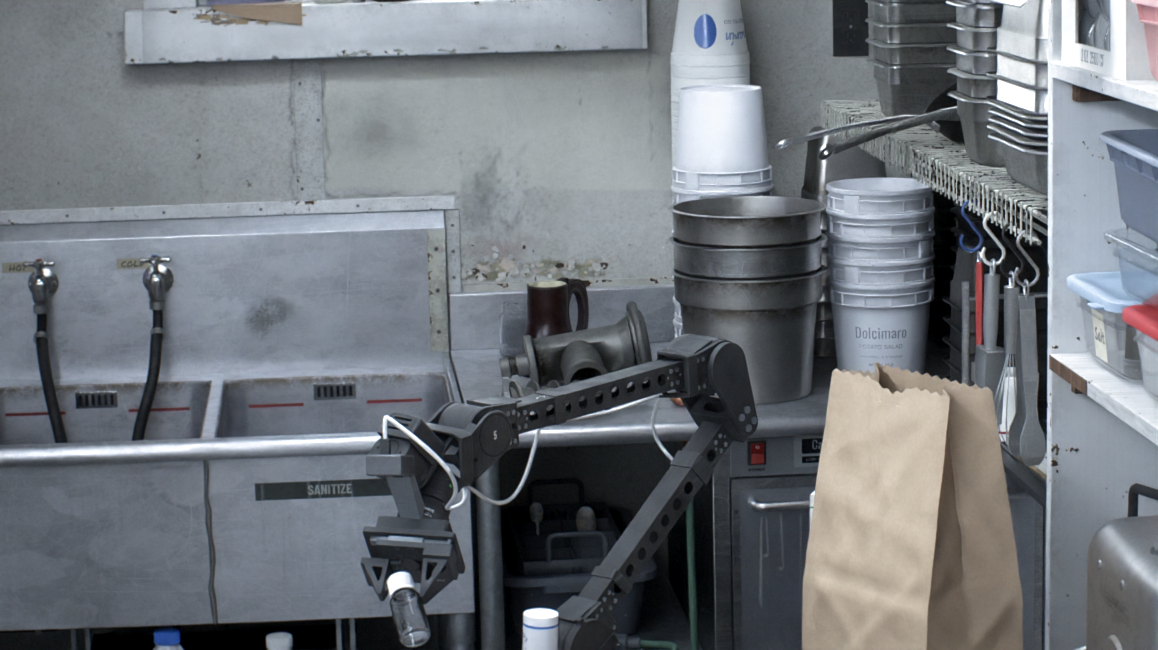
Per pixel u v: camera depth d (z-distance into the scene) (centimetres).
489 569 448.7
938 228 503.0
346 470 442.3
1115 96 306.3
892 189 483.0
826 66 519.6
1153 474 342.6
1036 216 348.9
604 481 522.9
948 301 440.2
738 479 453.3
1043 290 431.4
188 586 440.3
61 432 478.8
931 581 298.8
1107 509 342.2
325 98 504.5
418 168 509.1
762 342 458.1
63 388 493.7
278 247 503.6
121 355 501.2
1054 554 341.8
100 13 495.4
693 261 458.6
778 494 454.8
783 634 458.1
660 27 513.3
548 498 521.5
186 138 501.1
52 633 508.6
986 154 385.8
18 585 435.5
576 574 470.6
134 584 438.7
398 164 508.4
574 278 516.8
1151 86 298.9
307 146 504.4
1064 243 336.7
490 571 448.7
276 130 503.8
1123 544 268.4
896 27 441.8
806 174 507.4
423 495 298.0
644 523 328.1
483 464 302.0
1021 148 353.6
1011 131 363.2
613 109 513.9
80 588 437.3
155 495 437.5
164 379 499.0
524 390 448.3
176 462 437.4
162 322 494.7
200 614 441.2
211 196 503.3
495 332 513.4
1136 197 311.8
